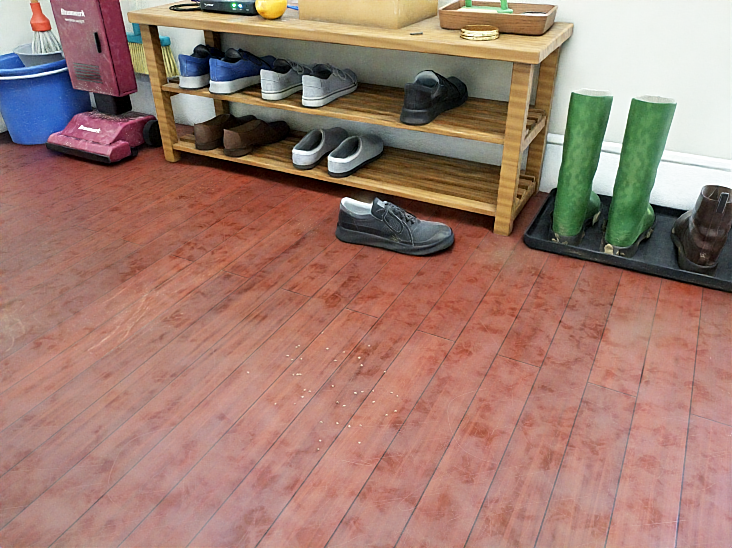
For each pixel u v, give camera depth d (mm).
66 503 879
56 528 845
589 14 1494
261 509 866
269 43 1975
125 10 2199
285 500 878
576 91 1356
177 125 2305
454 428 991
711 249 1301
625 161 1307
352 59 1860
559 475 909
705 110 1474
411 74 1791
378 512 859
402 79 1813
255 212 1670
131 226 1610
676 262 1408
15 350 1177
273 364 1132
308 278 1381
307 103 1637
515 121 1382
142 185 1835
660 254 1436
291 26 1529
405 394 1059
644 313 1250
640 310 1259
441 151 1848
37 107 2087
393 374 1104
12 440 983
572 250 1431
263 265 1432
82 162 2000
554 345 1167
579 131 1309
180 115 2299
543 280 1360
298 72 1746
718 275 1359
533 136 1531
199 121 2267
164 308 1289
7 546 823
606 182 1655
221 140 1939
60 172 1931
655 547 808
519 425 995
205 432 991
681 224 1452
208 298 1319
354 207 1533
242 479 911
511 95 1358
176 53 2182
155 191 1797
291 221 1621
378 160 1841
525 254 1458
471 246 1494
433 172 1739
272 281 1373
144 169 1942
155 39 1797
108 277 1397
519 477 907
